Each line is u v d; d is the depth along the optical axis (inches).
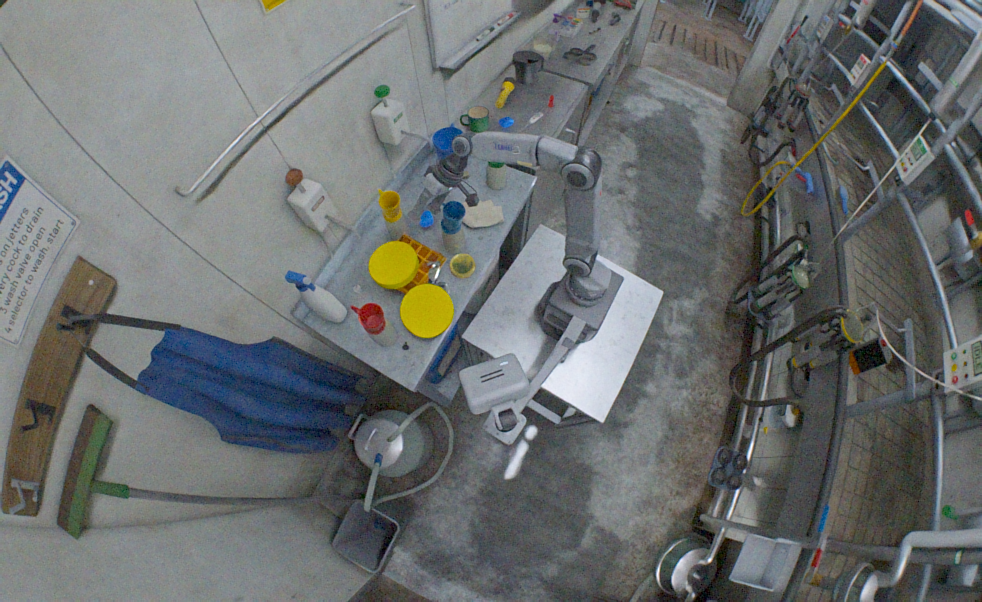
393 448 48.87
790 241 53.18
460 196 46.30
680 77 120.36
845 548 16.46
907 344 21.79
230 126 20.50
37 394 9.42
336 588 34.73
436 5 33.05
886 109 60.88
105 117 10.80
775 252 57.91
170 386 21.51
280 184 28.37
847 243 45.10
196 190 20.22
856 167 55.57
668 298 77.34
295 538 41.41
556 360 31.21
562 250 49.80
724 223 86.60
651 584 50.87
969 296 26.43
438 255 40.36
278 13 18.34
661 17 153.77
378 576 50.52
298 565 34.98
